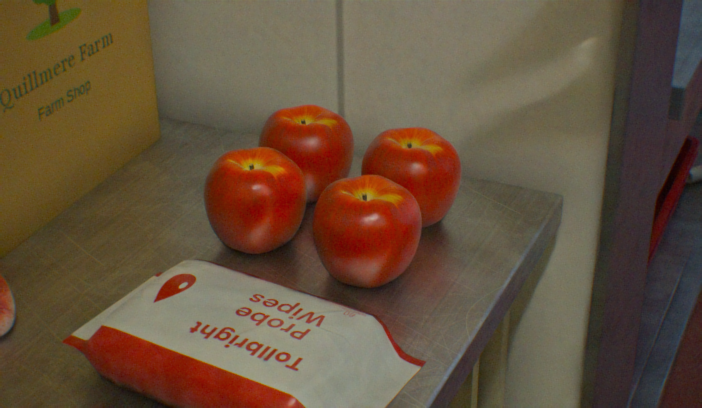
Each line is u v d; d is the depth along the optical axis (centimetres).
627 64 90.3
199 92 110.9
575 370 106.8
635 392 183.7
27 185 89.0
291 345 68.4
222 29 106.3
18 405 72.0
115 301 82.3
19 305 82.0
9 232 88.0
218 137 106.5
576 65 93.0
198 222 92.4
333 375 67.2
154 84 103.7
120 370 70.9
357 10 99.3
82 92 93.5
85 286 84.1
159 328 70.3
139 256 87.8
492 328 82.4
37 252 88.5
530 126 97.3
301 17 102.1
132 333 70.5
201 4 106.1
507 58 95.3
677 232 228.4
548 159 98.0
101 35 94.5
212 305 72.2
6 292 80.2
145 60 101.5
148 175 99.8
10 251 88.5
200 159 102.5
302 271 85.6
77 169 94.9
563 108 95.2
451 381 75.1
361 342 69.7
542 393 109.7
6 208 87.1
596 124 94.6
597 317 102.2
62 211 94.0
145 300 72.9
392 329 78.9
